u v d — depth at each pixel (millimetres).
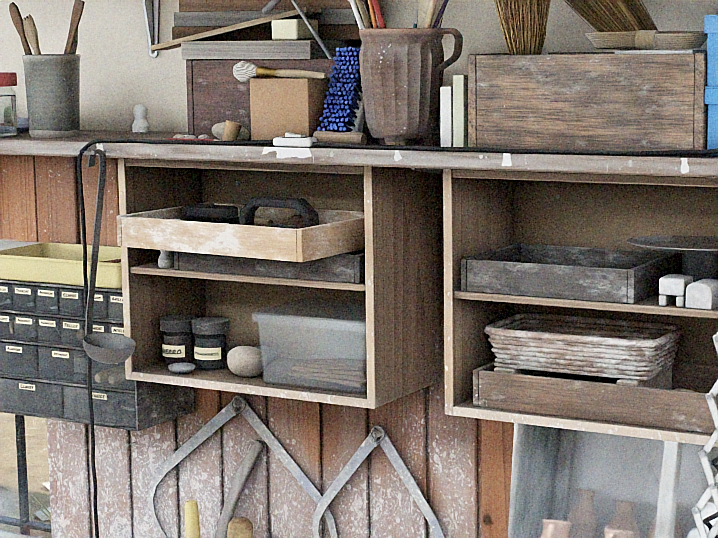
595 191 2216
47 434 2801
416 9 2339
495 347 2152
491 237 2224
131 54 2613
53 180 2717
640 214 2187
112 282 2484
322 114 2213
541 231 2265
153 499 2689
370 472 2480
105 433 2733
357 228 2250
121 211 2395
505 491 2356
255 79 2218
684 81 1907
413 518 2443
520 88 2015
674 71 1911
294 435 2535
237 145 2229
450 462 2397
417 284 2301
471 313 2184
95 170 2668
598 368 2088
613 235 2211
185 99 2570
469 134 2059
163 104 2594
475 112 2051
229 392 2588
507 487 2354
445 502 2411
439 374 2378
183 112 2576
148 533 2714
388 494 2460
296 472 2532
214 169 2537
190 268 2353
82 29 2658
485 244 2208
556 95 1992
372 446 2441
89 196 2682
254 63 2331
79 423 2760
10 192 2770
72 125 2483
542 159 1984
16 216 2770
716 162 1873
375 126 2120
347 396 2240
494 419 2122
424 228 2309
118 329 2494
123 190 2387
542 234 2265
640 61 1931
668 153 1915
